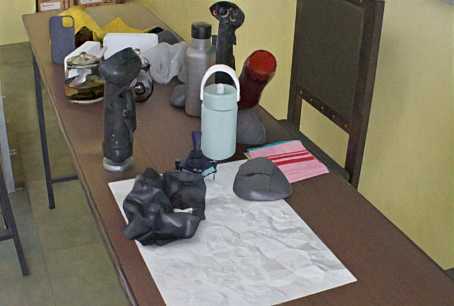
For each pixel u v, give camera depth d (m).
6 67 4.246
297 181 1.179
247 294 0.878
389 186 2.115
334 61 2.051
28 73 4.140
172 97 1.497
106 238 0.987
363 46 1.882
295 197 1.126
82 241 2.434
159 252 0.960
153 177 1.125
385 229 1.039
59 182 2.595
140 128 1.363
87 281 2.211
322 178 1.192
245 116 1.331
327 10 2.034
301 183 1.172
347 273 0.927
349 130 2.050
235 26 1.448
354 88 1.970
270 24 2.781
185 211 1.036
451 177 1.795
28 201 2.678
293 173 1.187
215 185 1.153
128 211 0.988
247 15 2.998
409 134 1.964
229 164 1.229
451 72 1.721
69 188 2.797
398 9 1.903
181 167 1.144
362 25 1.866
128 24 2.120
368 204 1.111
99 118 1.403
